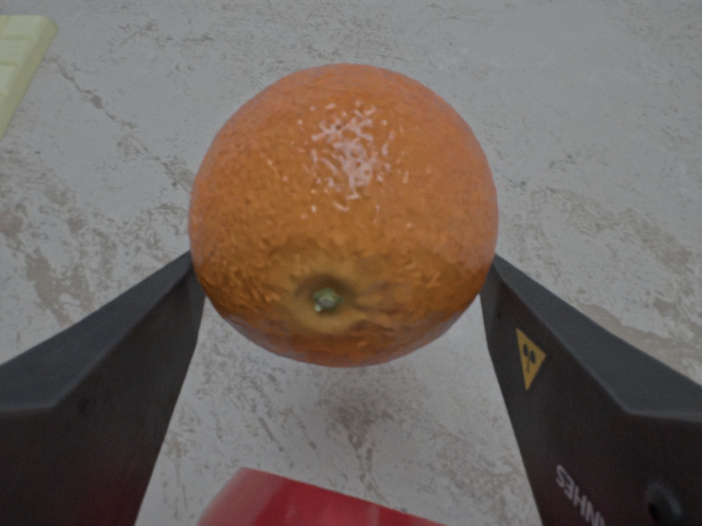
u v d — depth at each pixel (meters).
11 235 0.236
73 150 0.262
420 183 0.089
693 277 0.224
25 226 0.238
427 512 0.177
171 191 0.249
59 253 0.231
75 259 0.229
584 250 0.231
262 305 0.096
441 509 0.178
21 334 0.211
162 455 0.187
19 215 0.242
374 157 0.088
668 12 0.319
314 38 0.307
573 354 0.086
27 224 0.239
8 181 0.252
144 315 0.095
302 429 0.191
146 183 0.251
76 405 0.078
